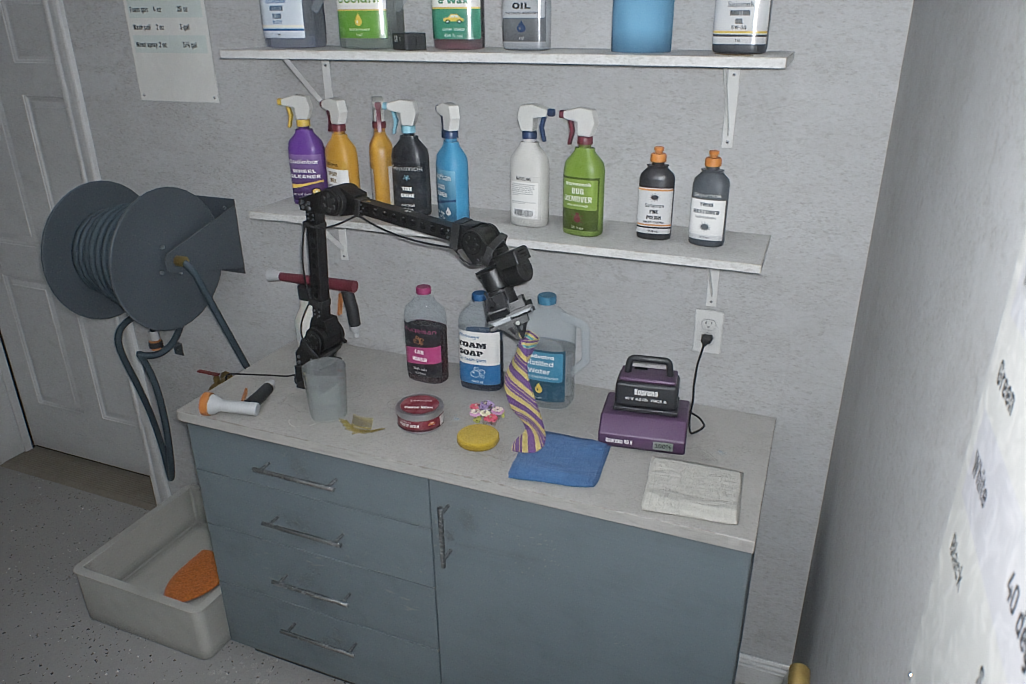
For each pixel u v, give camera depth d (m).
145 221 2.029
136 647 2.377
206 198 2.333
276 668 2.300
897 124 1.436
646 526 1.530
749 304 1.827
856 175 1.634
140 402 2.802
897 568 0.737
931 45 1.089
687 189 1.780
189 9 2.105
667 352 1.953
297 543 1.987
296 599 2.078
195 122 2.245
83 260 2.084
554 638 1.768
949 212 0.748
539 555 1.691
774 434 1.927
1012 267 0.490
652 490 1.576
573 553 1.652
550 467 1.654
